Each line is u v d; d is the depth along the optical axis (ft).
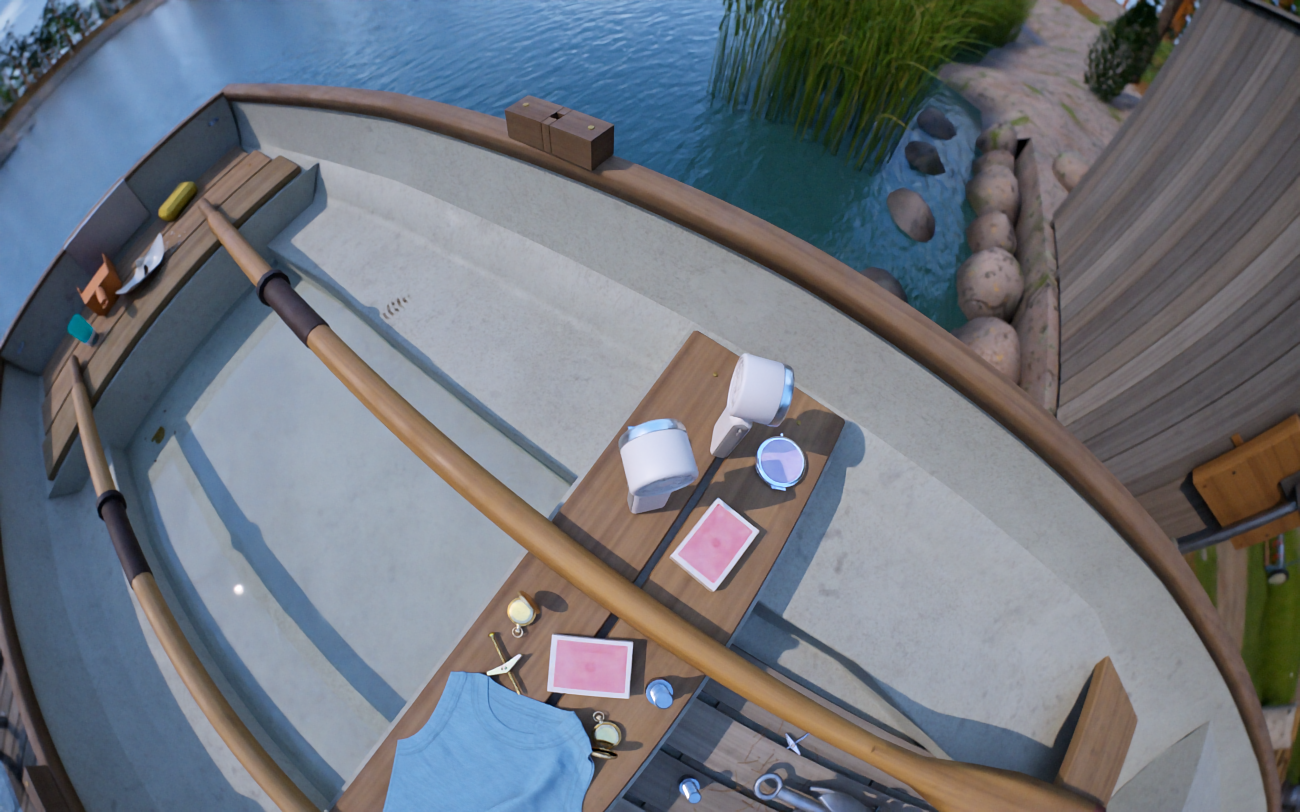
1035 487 1.605
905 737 1.897
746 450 1.936
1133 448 2.552
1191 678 0.962
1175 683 1.055
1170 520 2.220
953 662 1.845
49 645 0.980
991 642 1.876
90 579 1.584
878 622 1.957
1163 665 1.147
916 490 2.021
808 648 2.154
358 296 2.634
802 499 1.854
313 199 3.027
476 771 1.335
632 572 1.710
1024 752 1.555
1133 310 3.079
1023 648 1.805
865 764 1.793
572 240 2.344
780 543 1.774
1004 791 1.157
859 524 2.171
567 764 1.372
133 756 1.050
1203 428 1.704
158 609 1.313
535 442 2.290
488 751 1.376
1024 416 1.429
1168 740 0.990
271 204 2.687
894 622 1.954
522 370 2.455
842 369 1.980
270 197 2.669
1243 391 1.303
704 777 1.797
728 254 1.941
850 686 2.054
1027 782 1.167
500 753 1.376
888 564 2.082
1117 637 1.428
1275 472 0.973
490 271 2.675
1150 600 1.250
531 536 1.619
